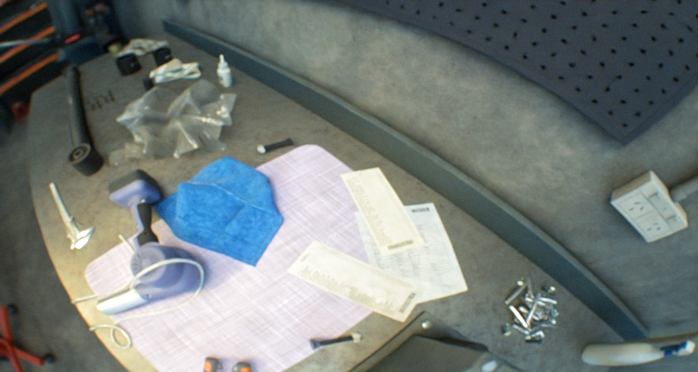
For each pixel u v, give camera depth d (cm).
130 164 45.3
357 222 45.5
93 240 34.9
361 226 45.2
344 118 54.0
